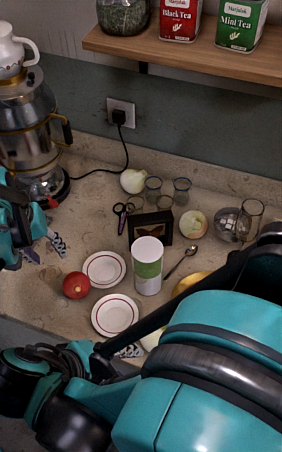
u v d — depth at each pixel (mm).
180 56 807
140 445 177
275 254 192
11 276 1113
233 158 1180
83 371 585
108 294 1072
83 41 853
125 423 188
